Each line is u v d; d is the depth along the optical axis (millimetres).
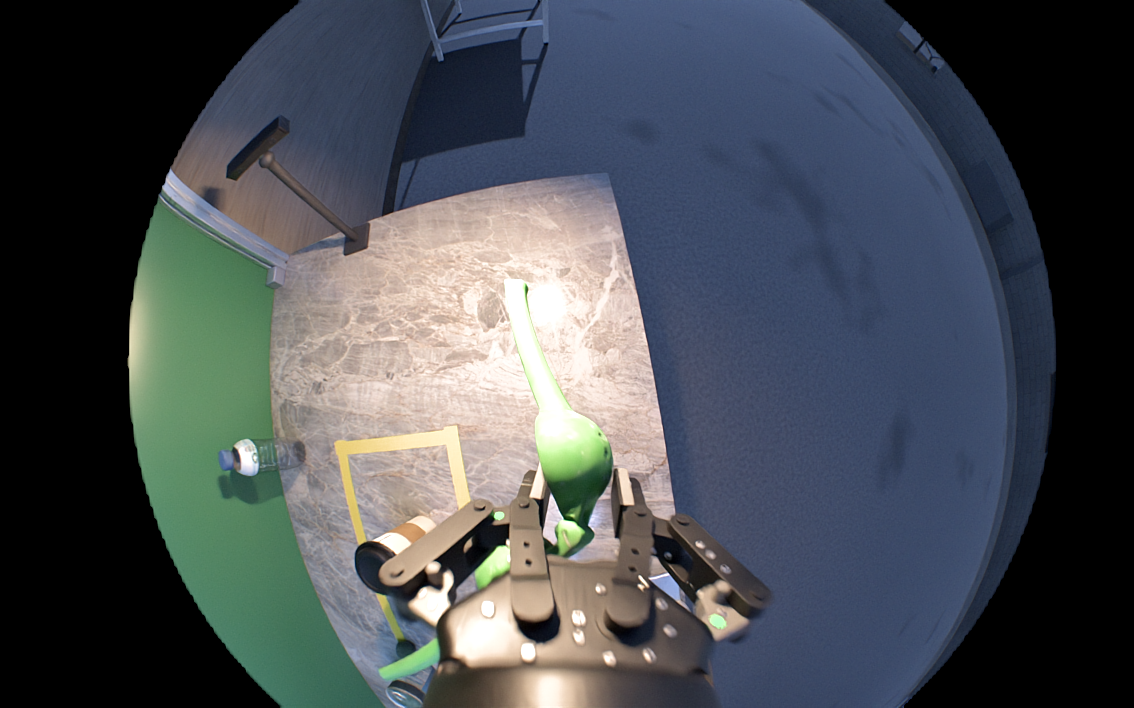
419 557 85
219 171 248
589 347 508
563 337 507
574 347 506
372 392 473
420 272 506
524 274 517
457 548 98
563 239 530
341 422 461
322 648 312
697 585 100
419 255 510
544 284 517
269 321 462
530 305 511
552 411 179
